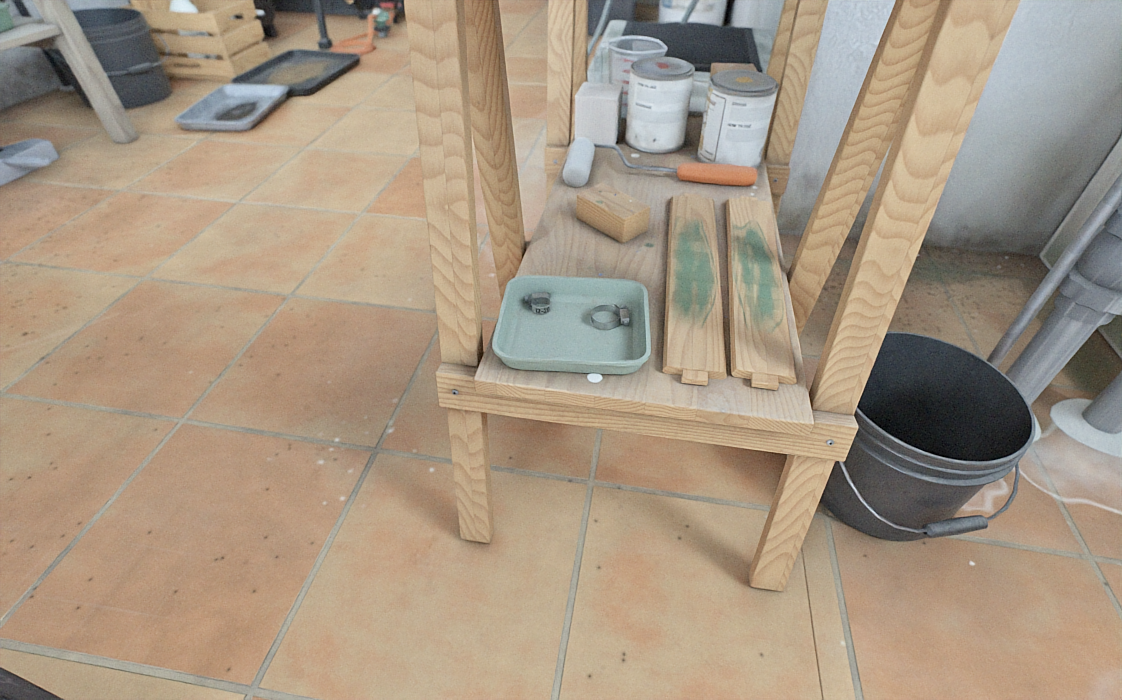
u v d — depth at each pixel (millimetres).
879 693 613
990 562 723
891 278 459
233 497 784
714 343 563
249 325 1052
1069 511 779
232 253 1227
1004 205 1190
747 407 516
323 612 671
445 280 529
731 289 632
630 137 920
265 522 757
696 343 563
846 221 596
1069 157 1109
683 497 792
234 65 2001
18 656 637
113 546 731
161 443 854
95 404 908
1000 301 1123
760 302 611
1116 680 627
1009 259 1232
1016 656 643
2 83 1815
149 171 1512
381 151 1613
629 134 920
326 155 1592
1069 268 718
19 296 1111
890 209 430
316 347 1009
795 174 1223
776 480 812
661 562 720
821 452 541
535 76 2102
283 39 2439
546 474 819
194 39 1945
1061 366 801
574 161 805
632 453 846
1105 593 697
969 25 363
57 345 1009
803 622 667
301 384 943
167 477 808
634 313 609
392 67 2170
